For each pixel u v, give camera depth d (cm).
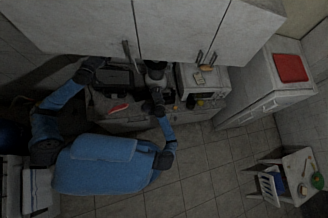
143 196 176.1
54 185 68.6
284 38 144.4
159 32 73.3
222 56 106.4
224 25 79.5
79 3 52.9
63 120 133.3
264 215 249.2
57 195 137.3
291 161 221.5
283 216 267.8
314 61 154.7
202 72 138.9
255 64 132.1
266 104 135.8
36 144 69.9
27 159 109.5
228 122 193.3
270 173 215.9
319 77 203.8
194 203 201.2
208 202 210.5
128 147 70.1
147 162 87.1
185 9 65.2
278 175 211.5
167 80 145.8
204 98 155.0
